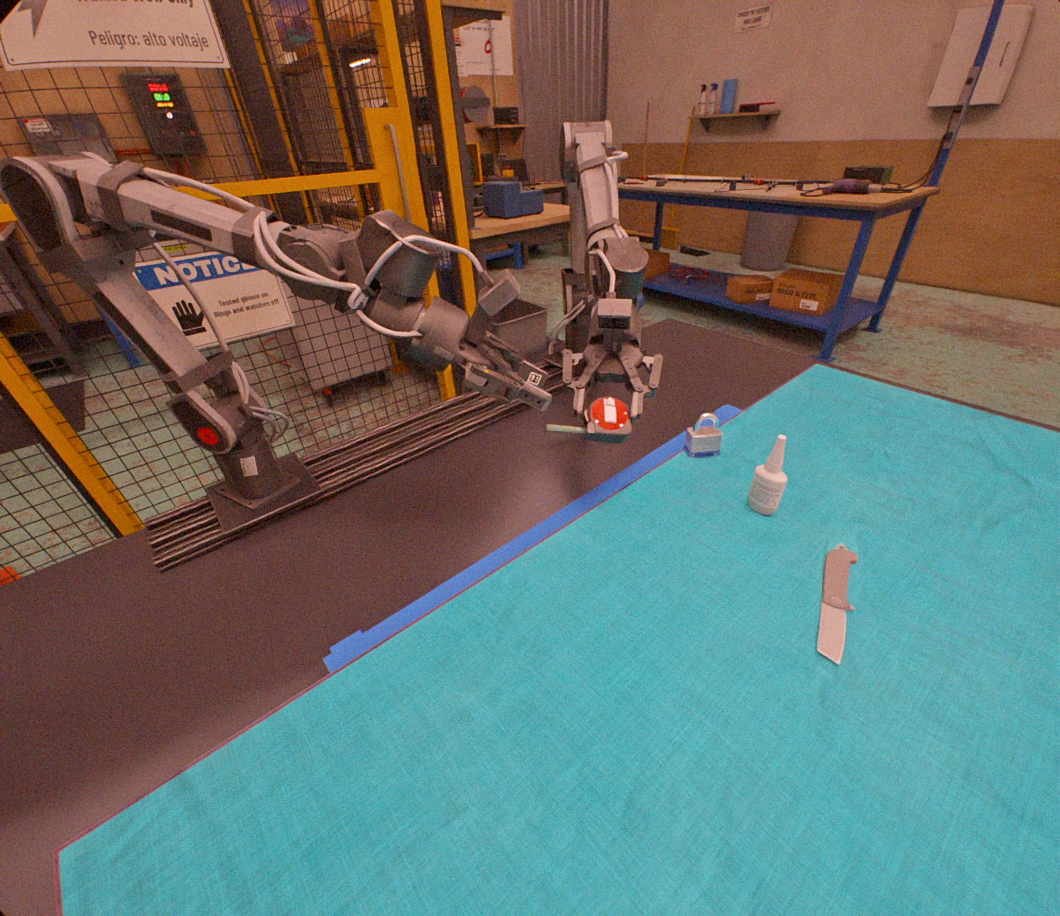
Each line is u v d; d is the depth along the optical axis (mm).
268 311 1528
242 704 469
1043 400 2415
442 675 485
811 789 388
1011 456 744
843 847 357
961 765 398
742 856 355
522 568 599
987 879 338
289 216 3973
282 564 623
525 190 2294
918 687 453
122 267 544
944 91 3433
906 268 4131
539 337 2734
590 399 957
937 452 761
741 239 5149
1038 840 354
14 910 341
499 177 4628
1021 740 412
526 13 4781
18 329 3418
